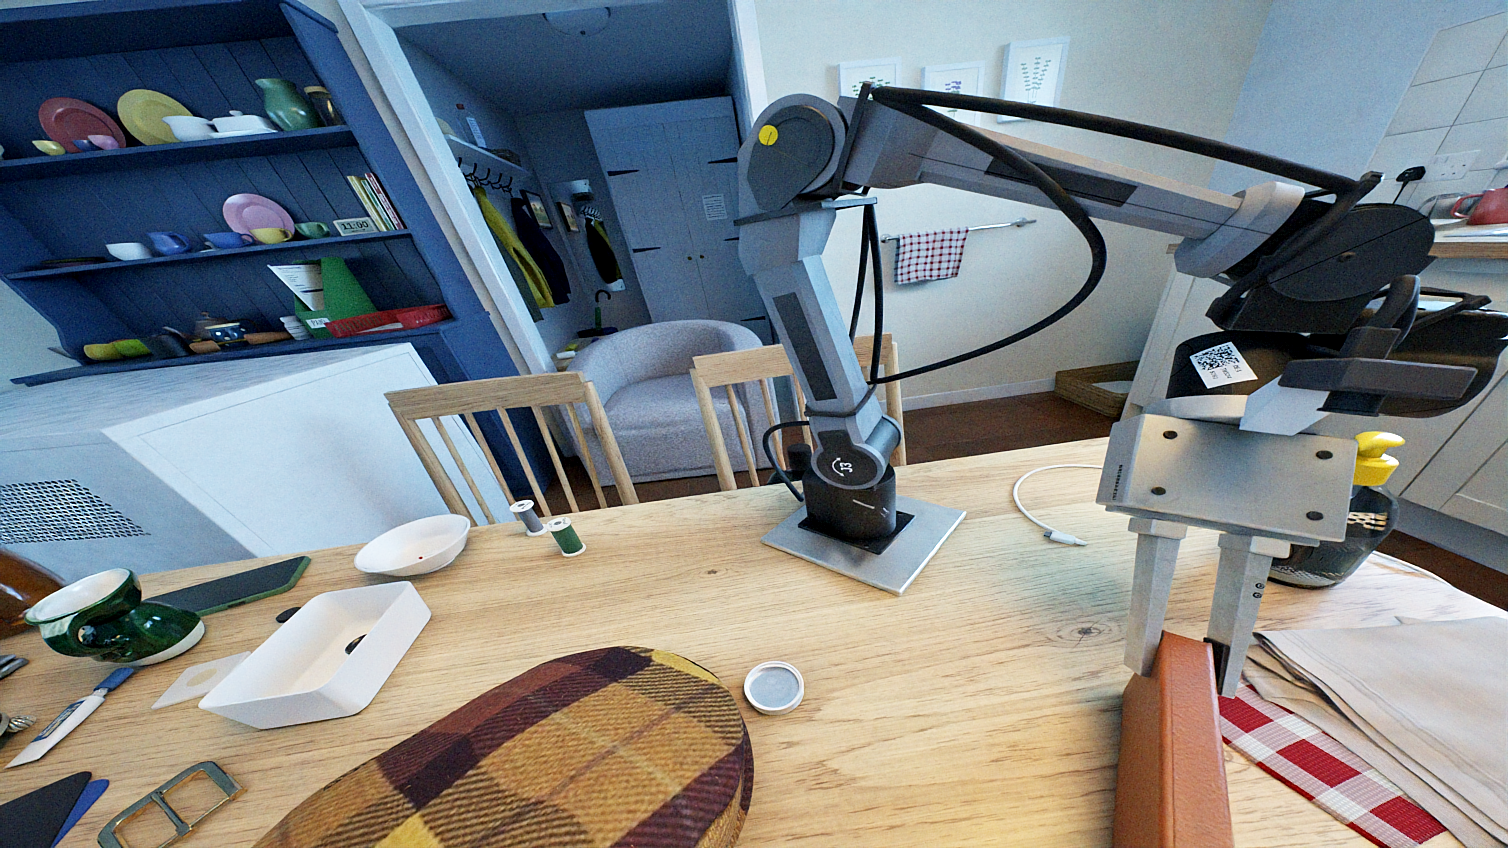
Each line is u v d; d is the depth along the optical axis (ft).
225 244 5.004
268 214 5.237
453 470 4.178
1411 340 0.746
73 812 0.982
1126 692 0.939
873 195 5.964
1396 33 4.470
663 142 10.259
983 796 0.831
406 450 3.723
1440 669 0.920
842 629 1.212
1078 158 0.773
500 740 0.776
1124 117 5.783
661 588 1.437
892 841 0.785
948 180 0.858
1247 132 5.803
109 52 4.387
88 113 4.590
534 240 9.806
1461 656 0.937
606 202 12.673
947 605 1.249
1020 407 7.509
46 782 1.058
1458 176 4.297
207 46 4.444
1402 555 3.809
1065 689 0.997
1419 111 4.434
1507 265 3.072
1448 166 4.338
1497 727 0.823
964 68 5.223
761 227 0.986
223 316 5.806
